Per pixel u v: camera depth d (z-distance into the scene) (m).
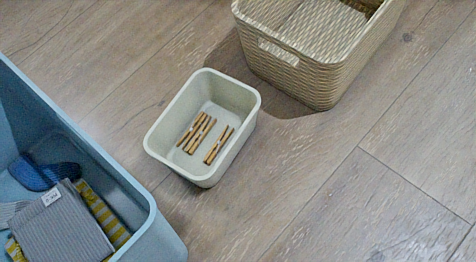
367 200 0.635
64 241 0.586
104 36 0.830
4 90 0.629
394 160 0.657
